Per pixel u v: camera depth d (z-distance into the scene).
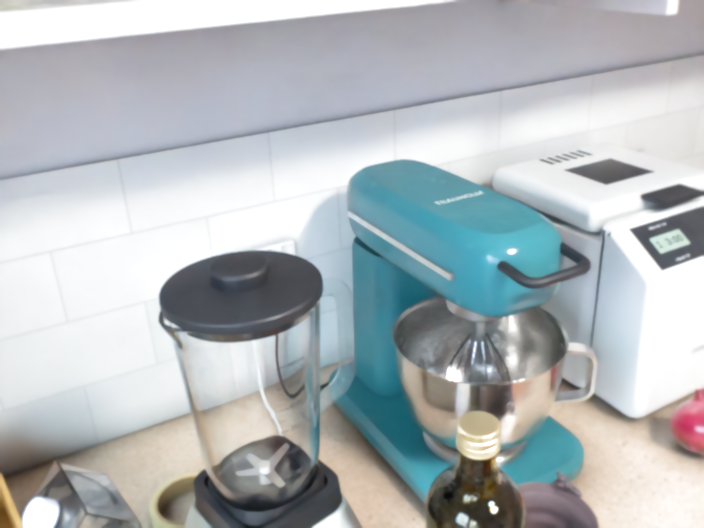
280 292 0.576
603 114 1.239
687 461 0.907
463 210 0.789
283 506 0.647
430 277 0.793
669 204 0.932
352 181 0.932
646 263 0.886
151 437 0.999
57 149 0.829
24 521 0.551
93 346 0.932
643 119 1.294
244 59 0.899
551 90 1.160
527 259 0.720
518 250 0.717
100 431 0.983
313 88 0.960
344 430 0.994
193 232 0.942
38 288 0.869
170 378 1.007
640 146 1.317
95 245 0.884
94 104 0.831
